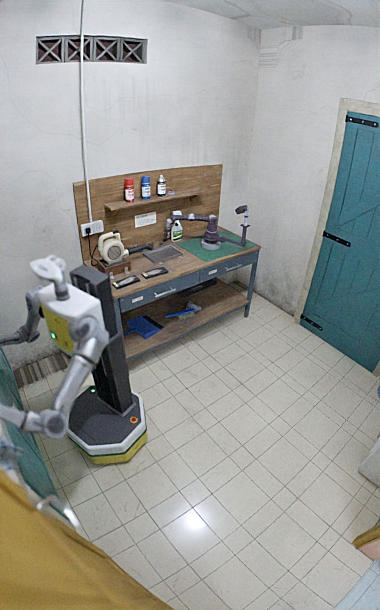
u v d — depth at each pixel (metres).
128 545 1.308
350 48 1.651
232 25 1.983
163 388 2.335
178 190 2.568
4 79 1.296
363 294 2.362
